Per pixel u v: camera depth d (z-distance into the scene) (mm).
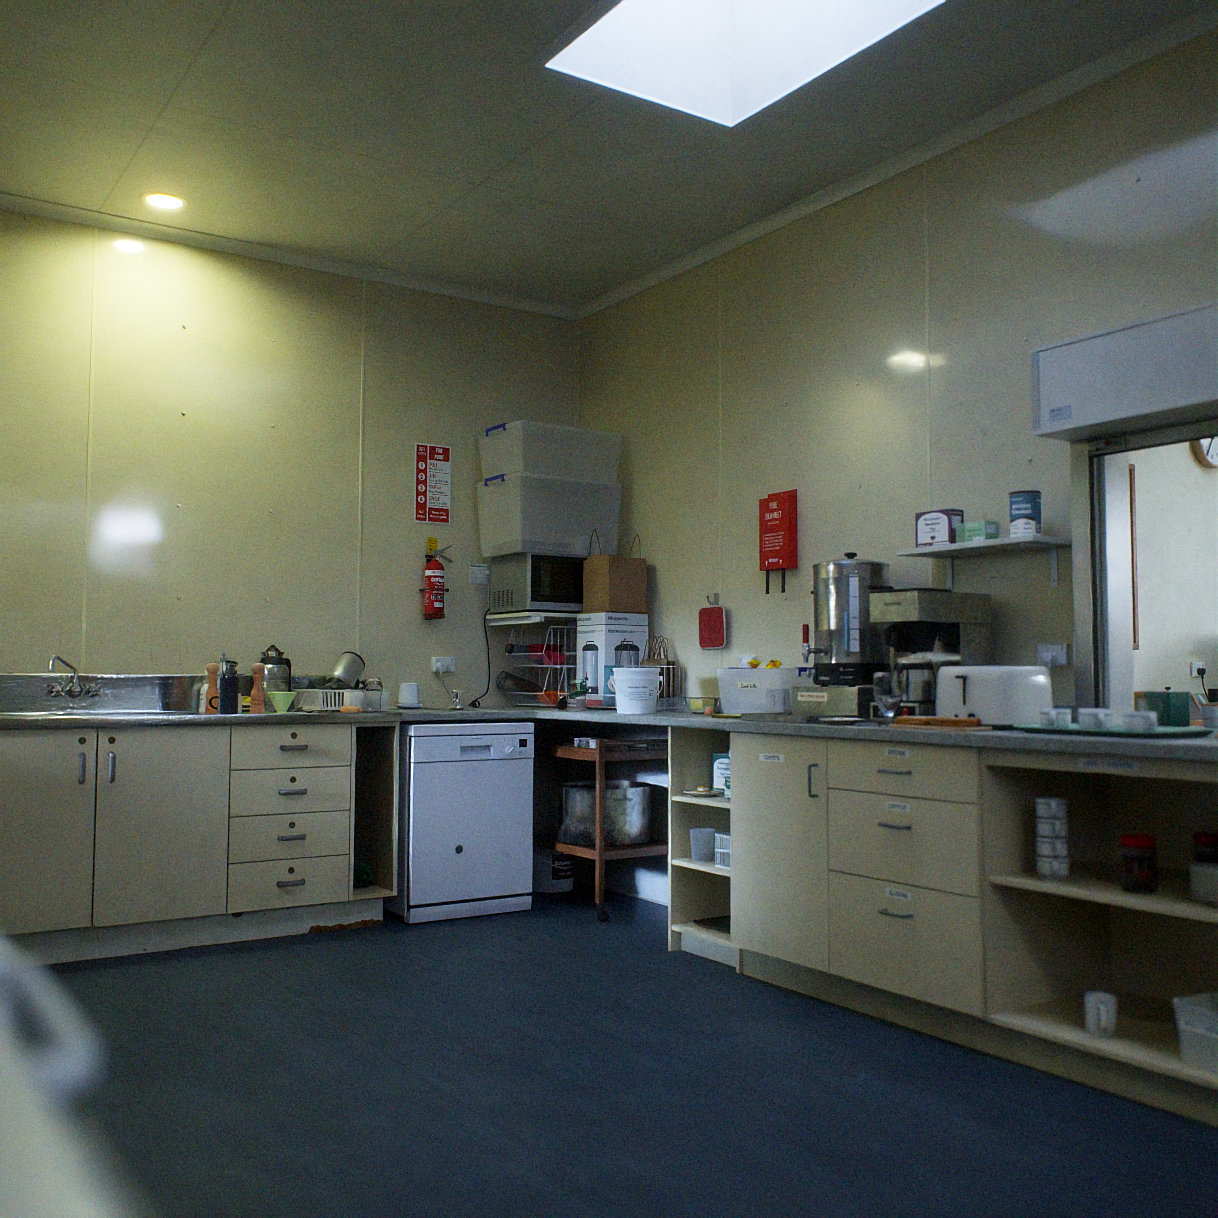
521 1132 2796
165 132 4340
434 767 5192
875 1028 3636
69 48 3760
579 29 3612
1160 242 3646
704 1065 3283
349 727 5027
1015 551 4043
